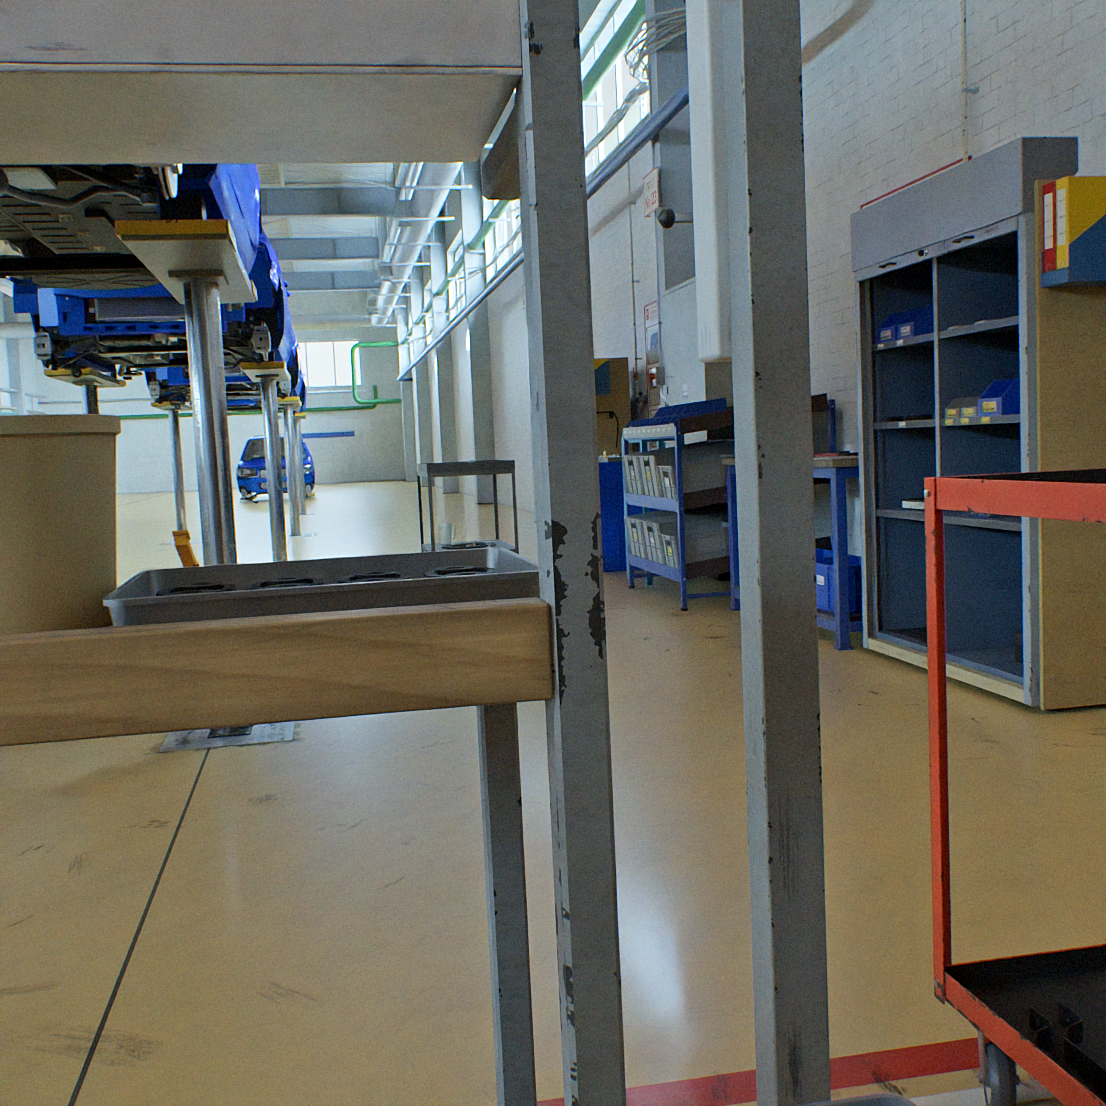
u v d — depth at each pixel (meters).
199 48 0.577
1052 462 3.949
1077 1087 1.448
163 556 12.670
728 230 1.203
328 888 2.728
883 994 2.089
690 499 6.818
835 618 5.416
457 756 3.845
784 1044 1.223
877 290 5.138
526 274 0.631
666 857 2.825
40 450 0.765
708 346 1.240
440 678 0.619
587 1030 0.648
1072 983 1.788
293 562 0.898
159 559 12.299
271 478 9.515
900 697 4.388
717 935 2.369
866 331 5.159
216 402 4.270
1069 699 4.028
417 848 2.973
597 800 0.639
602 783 0.639
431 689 0.618
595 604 0.631
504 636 0.623
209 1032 2.067
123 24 0.570
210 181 3.412
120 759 4.015
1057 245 3.802
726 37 1.174
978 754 3.581
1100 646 4.034
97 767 3.923
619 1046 0.652
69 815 3.397
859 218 5.028
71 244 4.376
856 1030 1.968
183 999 2.199
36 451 0.763
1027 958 1.801
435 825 3.149
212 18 0.577
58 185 3.474
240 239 4.499
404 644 0.614
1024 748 3.623
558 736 0.634
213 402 4.264
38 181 3.201
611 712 4.367
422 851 2.949
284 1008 2.144
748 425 1.182
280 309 8.843
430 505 8.210
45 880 2.870
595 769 0.637
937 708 1.720
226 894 2.720
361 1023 2.074
